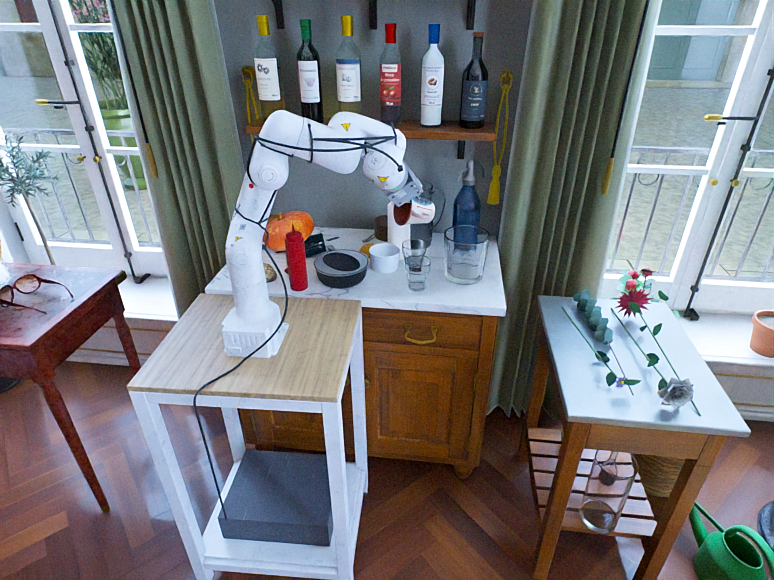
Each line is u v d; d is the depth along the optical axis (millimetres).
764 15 1631
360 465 1694
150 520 1695
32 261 2605
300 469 1575
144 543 1624
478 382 1565
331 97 1664
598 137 1516
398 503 1750
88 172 2246
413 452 1767
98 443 1988
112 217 2336
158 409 1156
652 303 1553
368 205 1845
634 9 1306
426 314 1460
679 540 1629
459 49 1541
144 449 1961
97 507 1739
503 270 1742
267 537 1458
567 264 1698
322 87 1652
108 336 2351
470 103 1501
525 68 1442
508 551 1598
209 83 1528
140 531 1660
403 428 1713
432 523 1683
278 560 1423
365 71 1609
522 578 1523
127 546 1615
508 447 1966
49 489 1803
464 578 1524
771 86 1732
